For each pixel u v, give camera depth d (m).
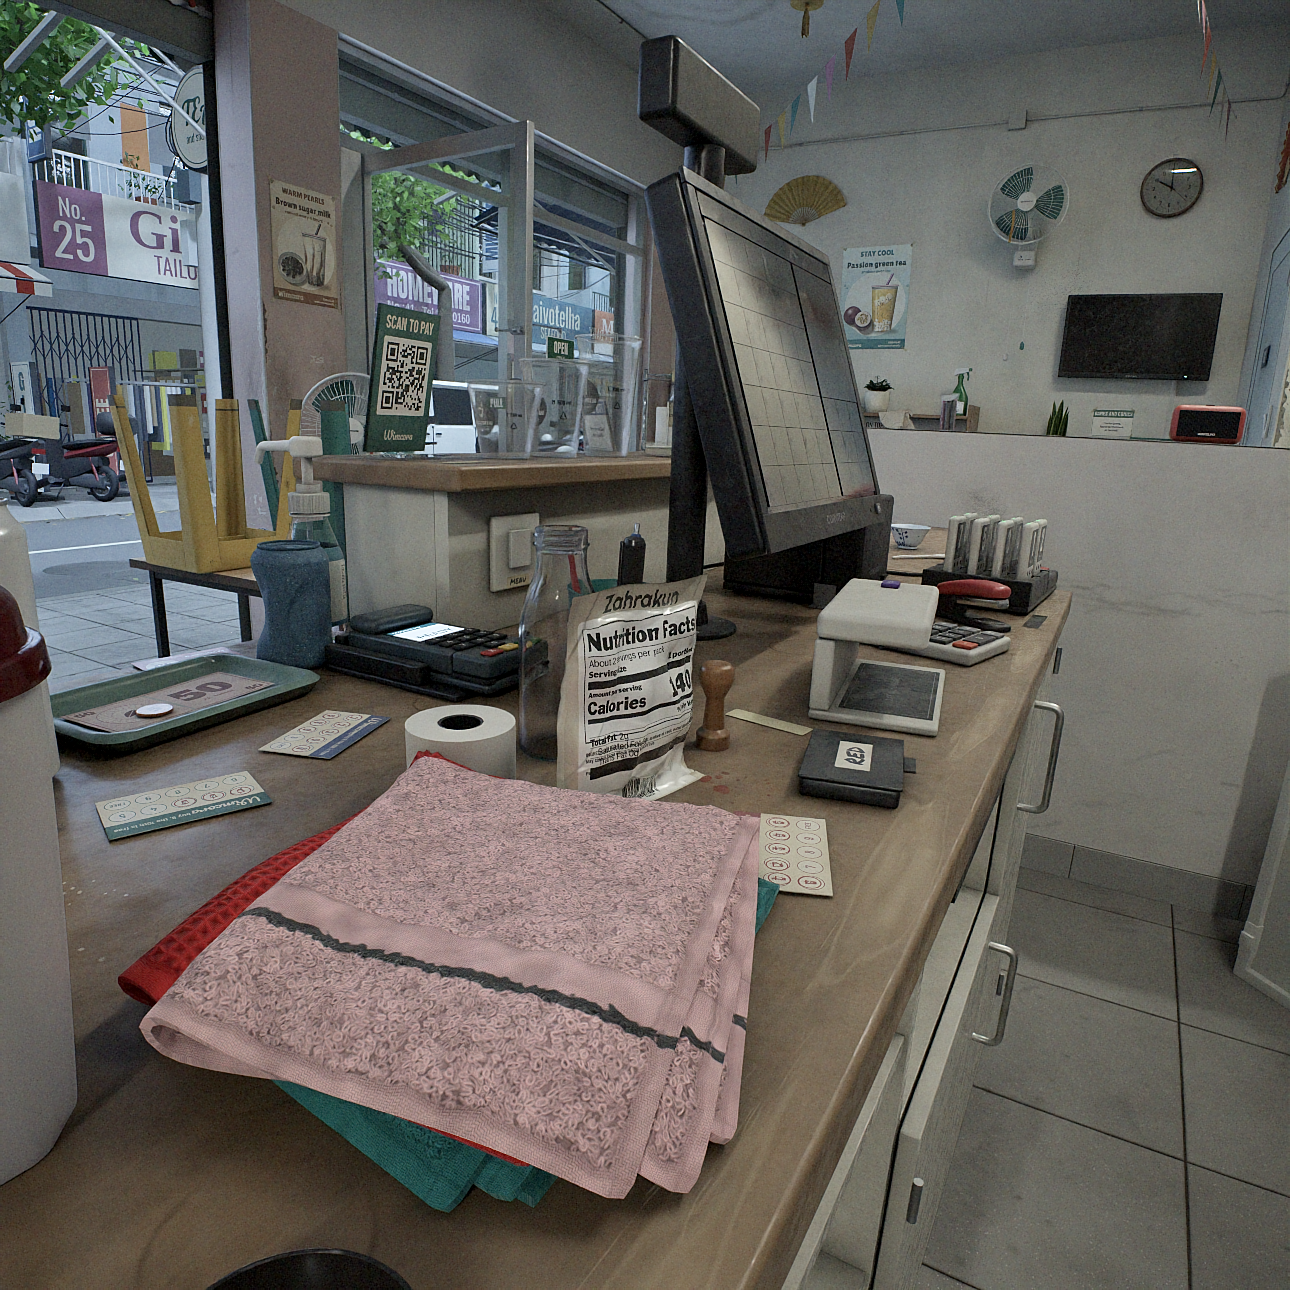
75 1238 0.219
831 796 0.520
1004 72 4.393
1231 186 4.008
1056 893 2.139
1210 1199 1.244
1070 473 2.024
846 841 0.468
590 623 0.455
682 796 0.519
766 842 0.460
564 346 4.503
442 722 0.493
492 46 3.819
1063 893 2.139
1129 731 2.074
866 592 0.735
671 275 0.683
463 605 0.862
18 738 0.217
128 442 2.201
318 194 3.171
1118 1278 1.120
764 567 1.140
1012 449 2.079
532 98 4.115
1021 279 4.572
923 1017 0.829
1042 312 4.555
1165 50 4.018
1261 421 3.239
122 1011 0.308
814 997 0.336
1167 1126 1.389
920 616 0.644
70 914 0.367
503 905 0.314
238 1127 0.260
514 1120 0.235
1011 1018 1.661
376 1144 0.248
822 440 0.846
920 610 0.667
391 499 0.854
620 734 0.479
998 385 4.745
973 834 0.522
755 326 0.739
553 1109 0.237
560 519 0.985
